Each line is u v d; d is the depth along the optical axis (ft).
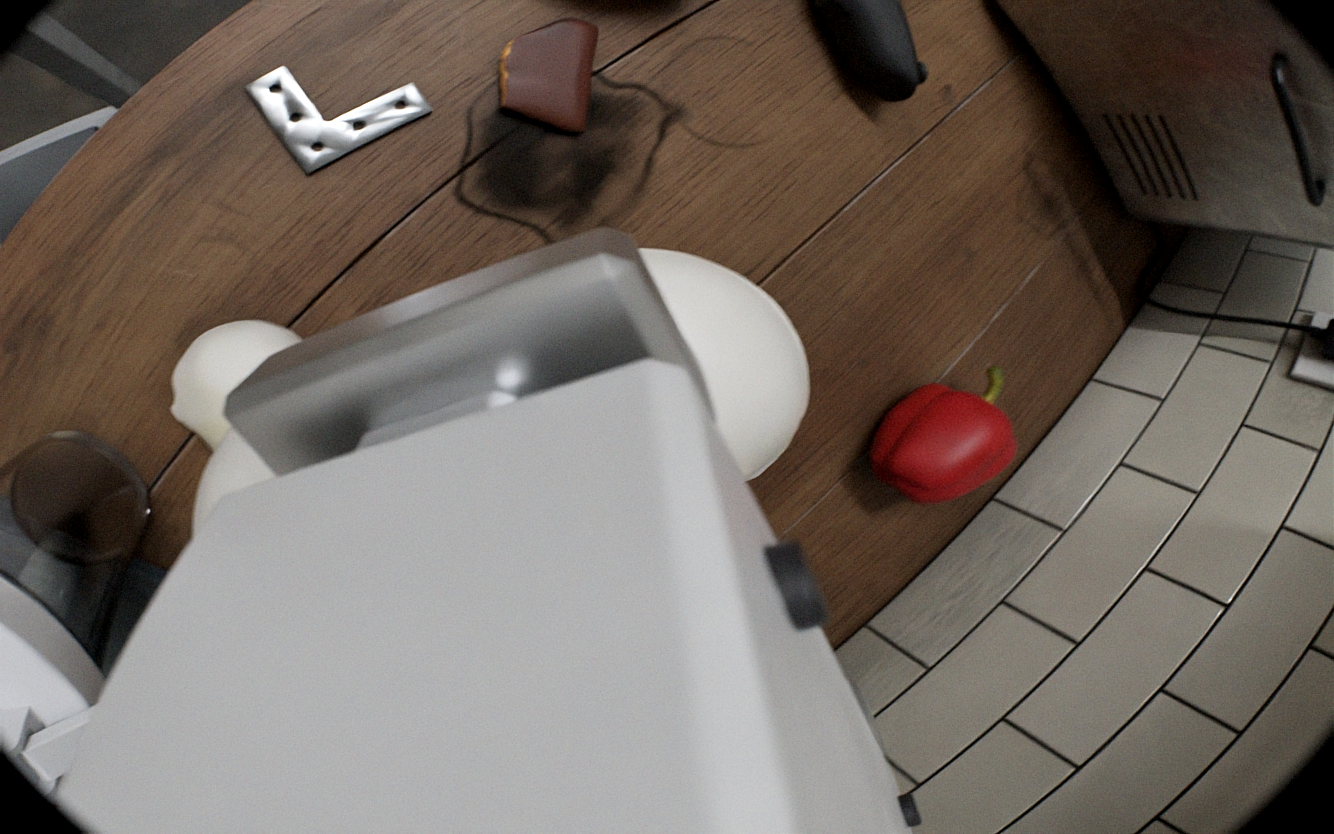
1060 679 1.175
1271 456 1.147
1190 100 0.987
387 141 0.862
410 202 0.910
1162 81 1.001
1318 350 1.154
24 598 0.356
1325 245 0.984
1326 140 0.750
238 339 0.752
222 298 0.841
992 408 1.251
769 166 1.111
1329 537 0.913
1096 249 1.555
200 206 0.781
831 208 1.187
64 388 0.763
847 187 1.186
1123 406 1.556
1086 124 1.319
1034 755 1.070
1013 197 1.367
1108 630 1.184
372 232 0.903
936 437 1.234
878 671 1.487
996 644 1.347
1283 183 0.959
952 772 1.156
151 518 0.882
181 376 0.745
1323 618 0.811
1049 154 1.379
